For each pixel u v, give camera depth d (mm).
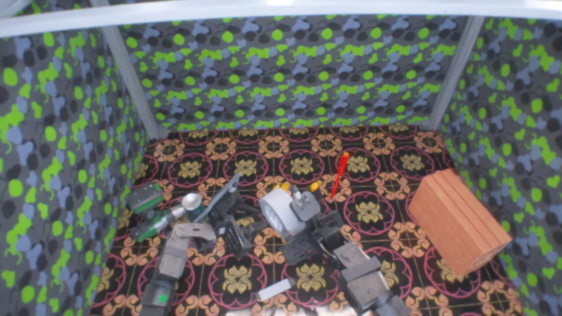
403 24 1093
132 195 934
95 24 438
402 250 1038
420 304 915
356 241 1066
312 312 911
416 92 1321
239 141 1411
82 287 883
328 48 1162
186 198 982
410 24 1093
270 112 1387
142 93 1272
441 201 950
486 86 1052
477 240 851
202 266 1015
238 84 1272
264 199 741
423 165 1292
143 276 991
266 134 1438
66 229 832
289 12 438
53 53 792
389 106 1377
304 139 1411
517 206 916
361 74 1250
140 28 1077
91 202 959
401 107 1382
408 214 1133
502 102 972
